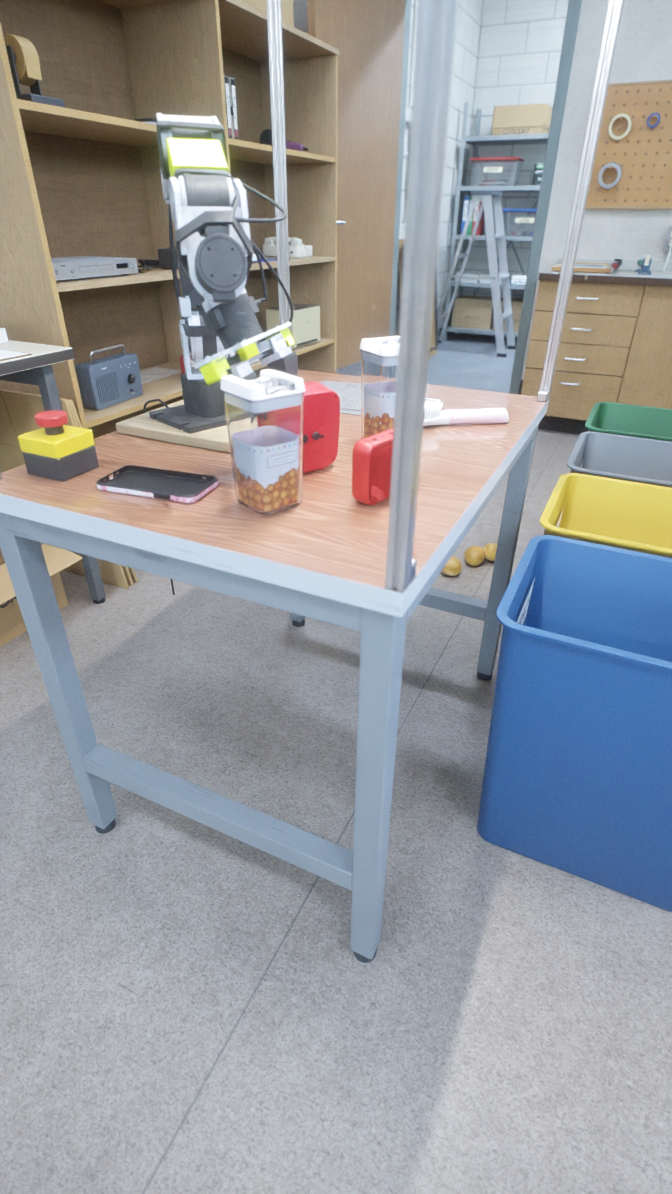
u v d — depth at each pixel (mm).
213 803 984
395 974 972
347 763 1347
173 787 1011
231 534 693
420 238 437
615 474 1428
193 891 1088
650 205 3173
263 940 1016
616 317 3024
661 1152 790
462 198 5735
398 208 3838
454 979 967
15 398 1655
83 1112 819
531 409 1162
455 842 1179
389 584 589
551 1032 905
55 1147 788
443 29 372
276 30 1119
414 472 527
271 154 2493
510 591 974
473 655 1685
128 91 2176
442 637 1756
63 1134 799
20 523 815
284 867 1130
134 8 2055
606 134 3113
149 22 2056
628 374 3120
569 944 1015
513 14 4995
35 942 1010
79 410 1843
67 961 984
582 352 3162
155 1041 890
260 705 1504
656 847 998
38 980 959
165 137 767
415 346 470
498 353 5328
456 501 780
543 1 4881
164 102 2161
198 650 1692
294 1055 877
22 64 1530
